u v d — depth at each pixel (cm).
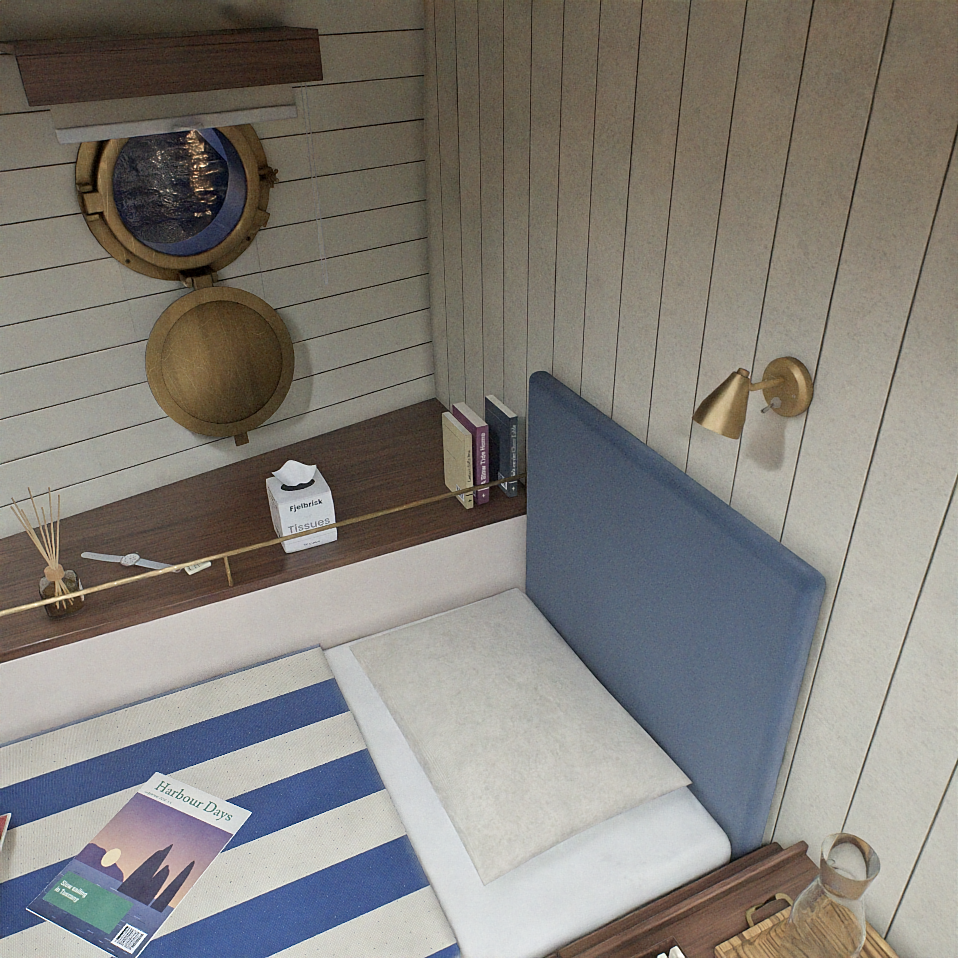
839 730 118.9
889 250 93.0
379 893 128.9
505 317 185.5
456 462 187.1
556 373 170.2
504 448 188.0
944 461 93.0
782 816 136.1
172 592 164.8
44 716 160.9
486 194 179.6
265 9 166.5
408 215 209.8
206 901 128.3
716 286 120.2
